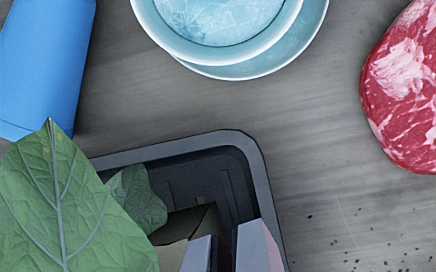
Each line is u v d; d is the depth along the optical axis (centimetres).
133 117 36.9
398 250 34.9
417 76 31.0
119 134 37.3
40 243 19.2
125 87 36.6
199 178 36.5
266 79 34.6
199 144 31.6
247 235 13.1
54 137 20.2
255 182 31.3
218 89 35.3
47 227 19.2
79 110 37.6
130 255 18.6
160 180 37.1
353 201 34.9
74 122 37.8
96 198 18.7
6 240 19.3
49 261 19.1
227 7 25.8
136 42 35.8
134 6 27.4
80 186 19.3
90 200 18.8
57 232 19.2
